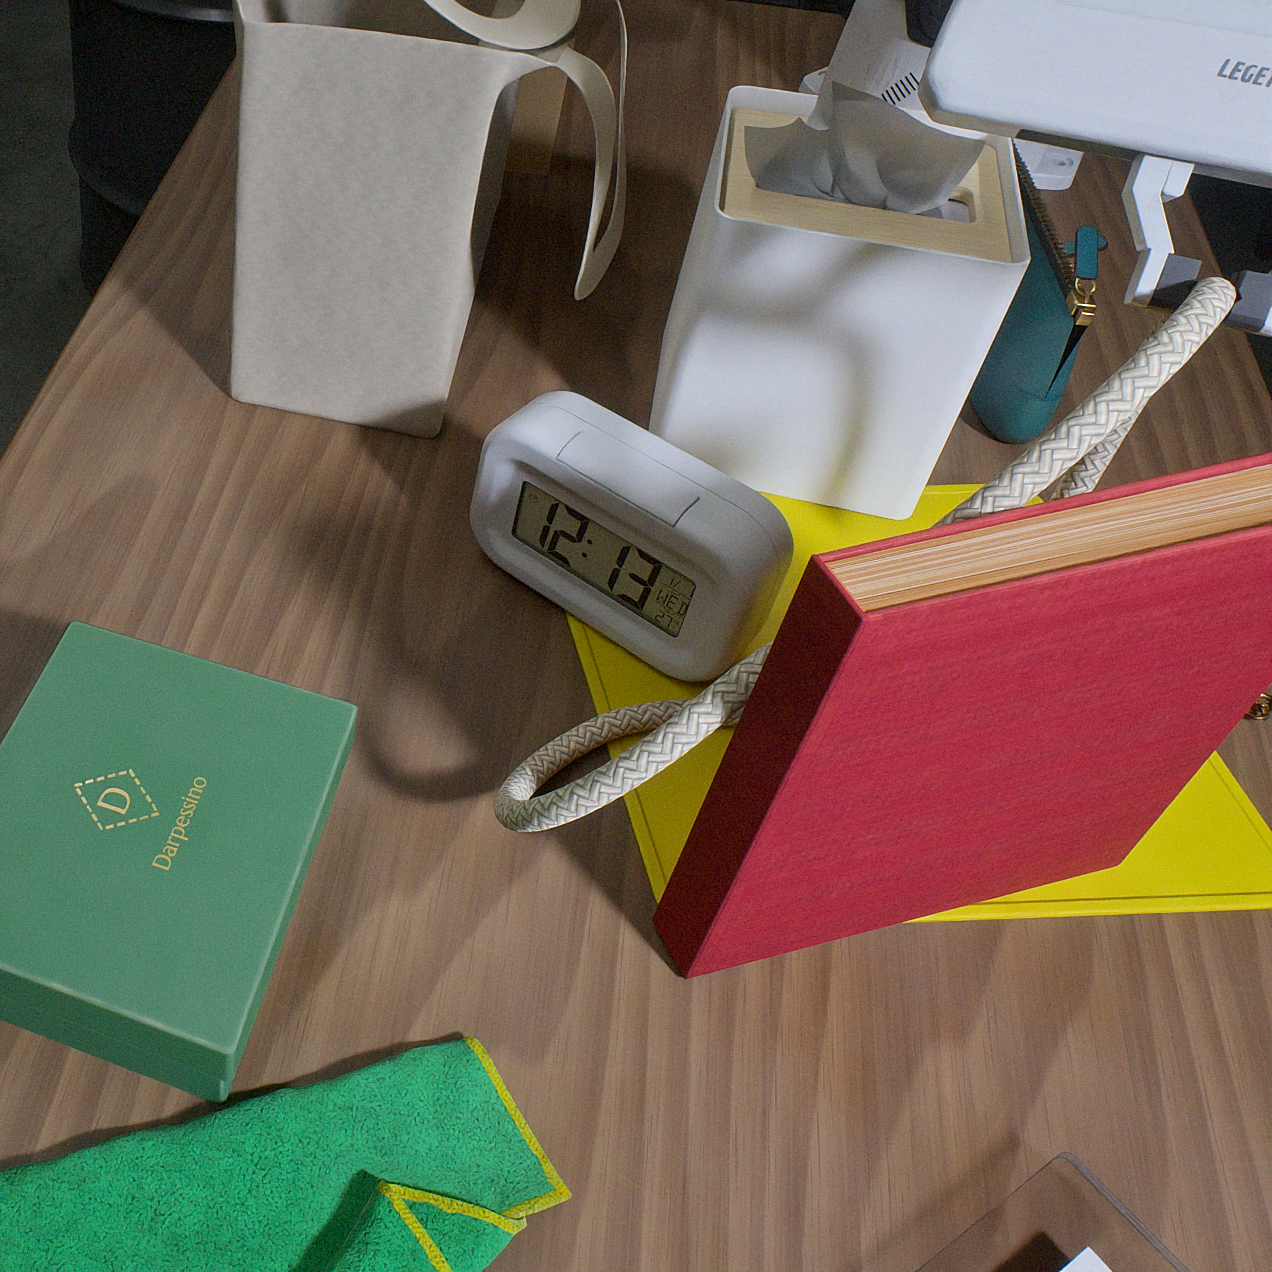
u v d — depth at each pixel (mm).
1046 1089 503
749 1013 523
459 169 646
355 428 761
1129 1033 518
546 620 662
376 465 739
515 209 917
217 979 481
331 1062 510
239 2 648
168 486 728
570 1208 474
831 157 679
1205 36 438
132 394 781
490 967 536
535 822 503
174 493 724
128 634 656
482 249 865
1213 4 439
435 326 704
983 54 463
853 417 676
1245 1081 505
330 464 740
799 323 654
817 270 634
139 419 766
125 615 664
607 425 627
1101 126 451
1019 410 729
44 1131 492
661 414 716
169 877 509
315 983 532
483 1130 487
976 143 647
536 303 843
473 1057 503
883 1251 464
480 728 617
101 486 728
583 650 646
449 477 733
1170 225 905
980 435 757
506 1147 483
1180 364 420
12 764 544
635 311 837
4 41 2700
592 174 948
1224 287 439
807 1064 509
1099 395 421
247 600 671
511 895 558
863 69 953
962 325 628
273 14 777
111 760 546
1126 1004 526
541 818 499
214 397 779
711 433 709
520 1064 509
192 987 479
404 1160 480
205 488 727
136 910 499
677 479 601
